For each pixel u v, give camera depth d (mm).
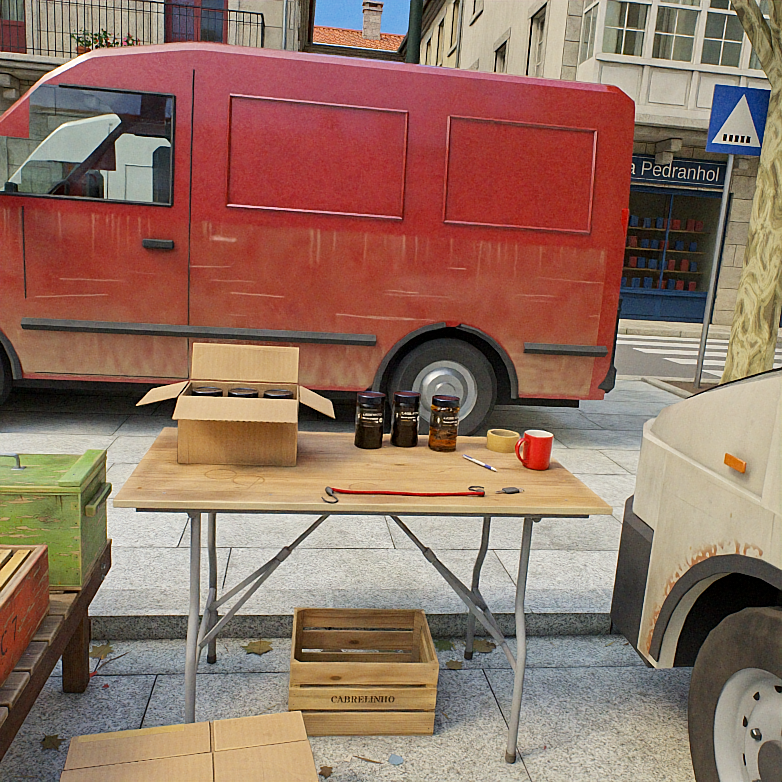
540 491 1794
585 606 2561
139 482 1664
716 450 1627
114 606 2345
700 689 1682
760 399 1493
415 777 1815
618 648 2486
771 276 6581
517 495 1752
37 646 1543
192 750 1534
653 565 1855
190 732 1589
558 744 1975
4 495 1696
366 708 1934
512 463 2018
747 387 1559
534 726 2044
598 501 1748
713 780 1627
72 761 1480
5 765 1762
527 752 1935
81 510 1739
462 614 2486
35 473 1790
